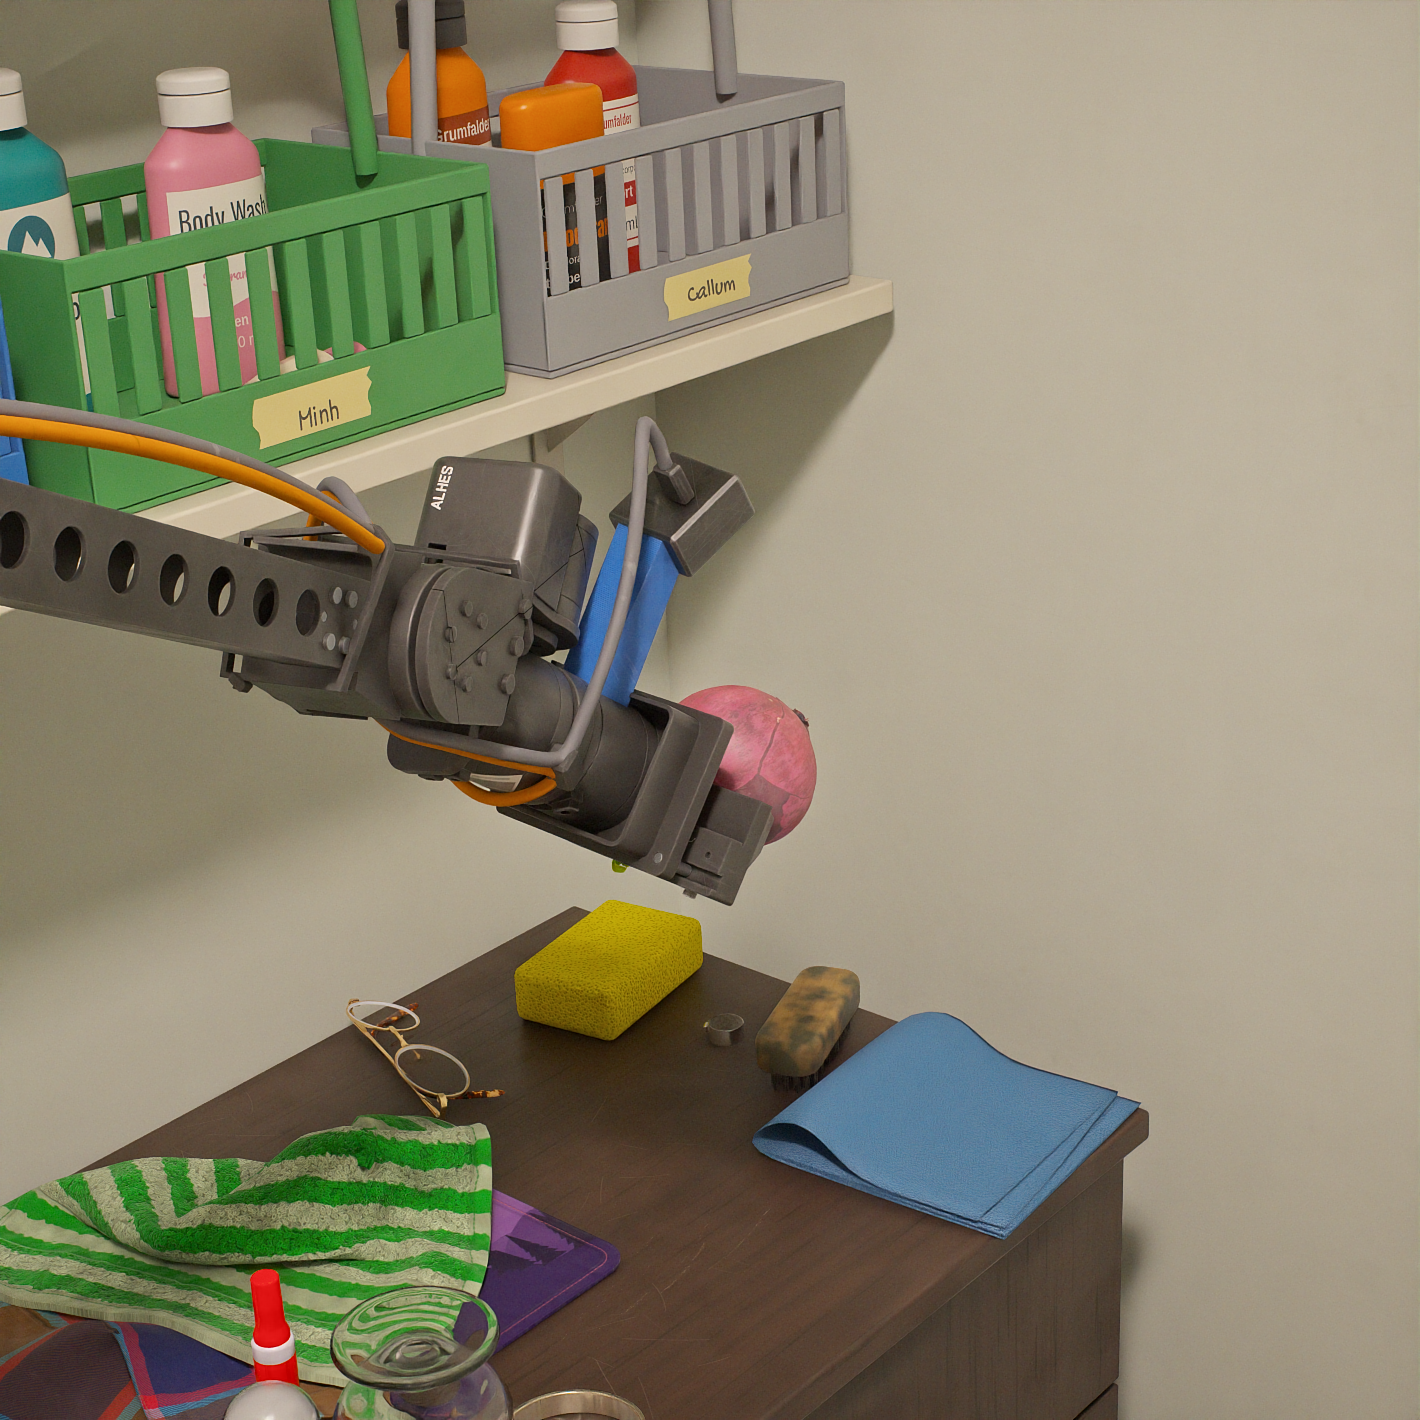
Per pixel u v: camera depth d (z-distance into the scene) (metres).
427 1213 1.255
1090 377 1.367
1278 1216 1.464
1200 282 1.305
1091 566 1.406
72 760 1.298
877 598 1.515
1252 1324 1.502
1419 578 1.277
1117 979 1.487
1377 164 1.222
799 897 1.639
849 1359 1.167
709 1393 1.142
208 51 1.268
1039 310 1.375
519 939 1.564
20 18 1.182
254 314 1.088
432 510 1.000
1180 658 1.387
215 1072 1.421
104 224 1.209
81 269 1.016
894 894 1.583
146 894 1.355
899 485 1.477
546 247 1.248
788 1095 1.378
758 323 1.328
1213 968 1.438
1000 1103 1.351
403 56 1.366
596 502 1.562
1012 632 1.457
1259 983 1.421
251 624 0.820
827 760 1.584
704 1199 1.288
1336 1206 1.434
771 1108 1.367
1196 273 1.305
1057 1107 1.345
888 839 1.571
